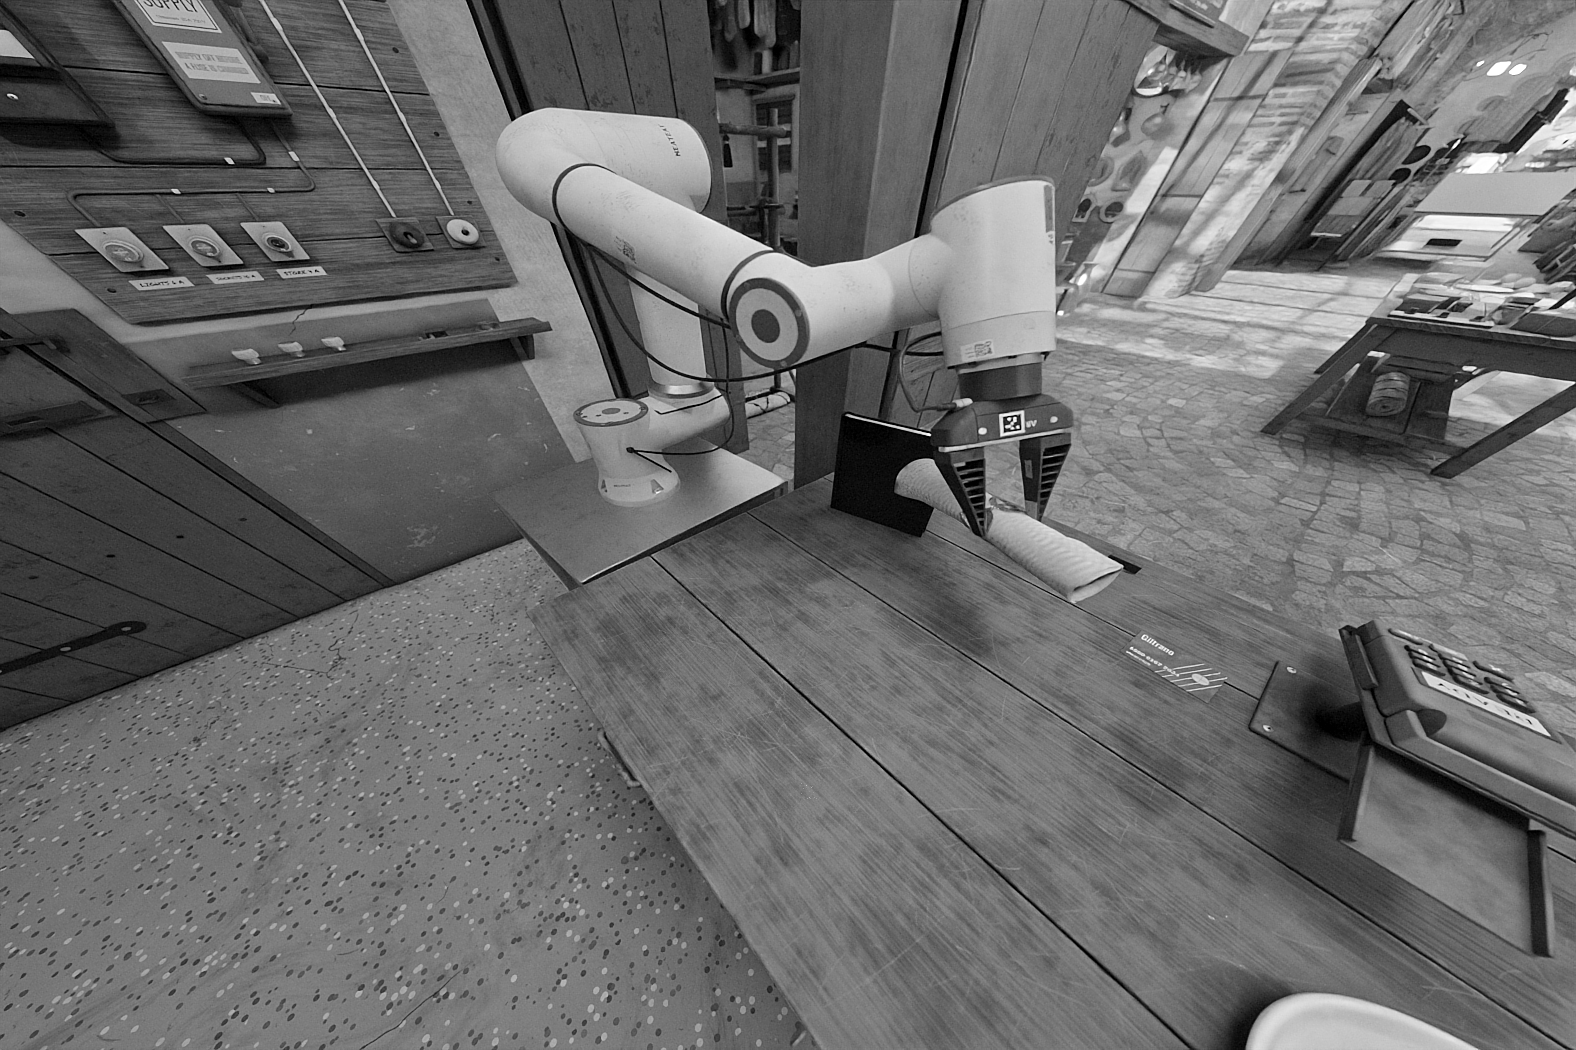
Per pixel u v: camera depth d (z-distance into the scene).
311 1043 0.743
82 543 1.029
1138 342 3.886
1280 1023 0.257
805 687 0.464
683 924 0.861
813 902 0.326
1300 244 8.707
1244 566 1.656
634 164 0.475
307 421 1.135
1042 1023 0.280
